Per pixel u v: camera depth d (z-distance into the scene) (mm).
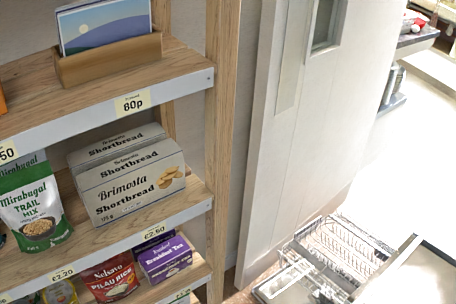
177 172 702
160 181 685
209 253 917
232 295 1562
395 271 1054
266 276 1650
